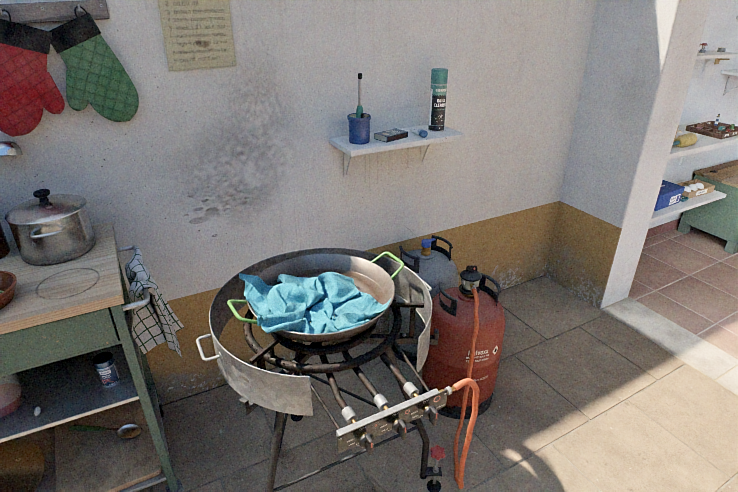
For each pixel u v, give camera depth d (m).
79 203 1.282
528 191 2.472
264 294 1.279
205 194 1.659
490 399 1.923
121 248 1.483
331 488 1.614
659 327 2.404
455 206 2.264
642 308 2.552
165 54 1.415
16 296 1.119
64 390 1.294
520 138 2.285
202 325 1.870
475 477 1.653
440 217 2.246
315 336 1.087
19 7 1.186
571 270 2.666
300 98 1.681
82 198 1.319
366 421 0.992
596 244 2.477
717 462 1.688
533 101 2.226
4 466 1.420
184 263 1.727
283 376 1.014
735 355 2.207
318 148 1.796
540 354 2.226
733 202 3.018
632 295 2.663
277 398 1.051
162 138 1.514
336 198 1.927
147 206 1.579
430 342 1.308
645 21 1.982
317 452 1.743
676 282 2.785
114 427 1.589
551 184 2.539
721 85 2.968
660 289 2.718
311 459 1.716
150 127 1.483
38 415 1.213
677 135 2.682
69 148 1.396
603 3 2.130
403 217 2.137
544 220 2.638
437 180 2.143
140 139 1.483
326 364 1.108
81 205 1.279
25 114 1.259
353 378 2.084
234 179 1.688
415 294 1.402
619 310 2.536
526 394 2.003
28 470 1.426
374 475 1.660
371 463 1.703
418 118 1.956
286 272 1.370
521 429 1.839
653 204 2.377
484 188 2.307
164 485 1.610
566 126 2.408
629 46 2.072
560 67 2.220
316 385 2.045
